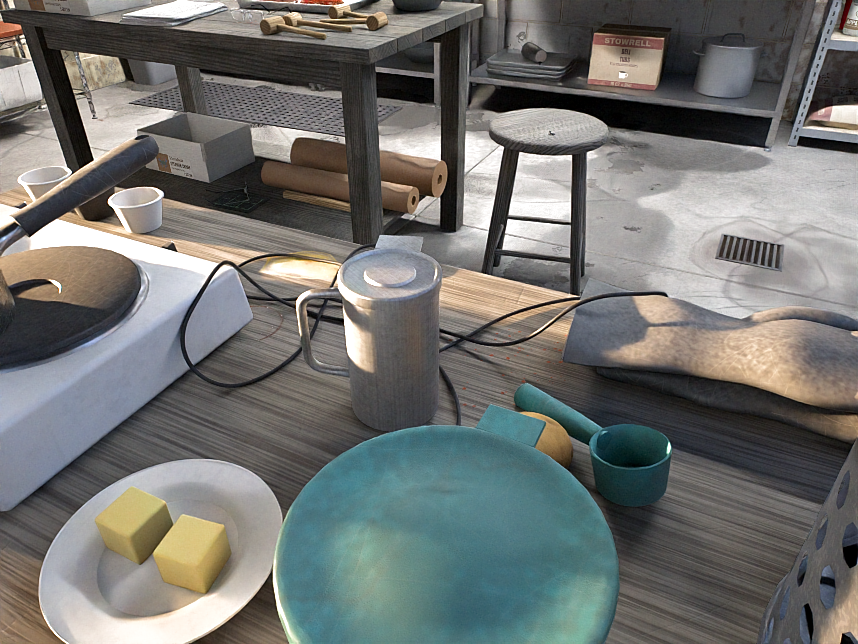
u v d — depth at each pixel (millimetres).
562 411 509
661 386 551
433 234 2542
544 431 461
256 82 4446
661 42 3340
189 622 382
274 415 548
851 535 420
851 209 2701
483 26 4166
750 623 393
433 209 2732
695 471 493
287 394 570
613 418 542
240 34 1778
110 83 4415
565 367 598
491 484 350
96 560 425
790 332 537
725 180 2966
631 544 440
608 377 573
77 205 544
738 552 434
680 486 481
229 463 483
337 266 756
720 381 541
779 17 3448
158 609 398
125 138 3509
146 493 435
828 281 2228
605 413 547
